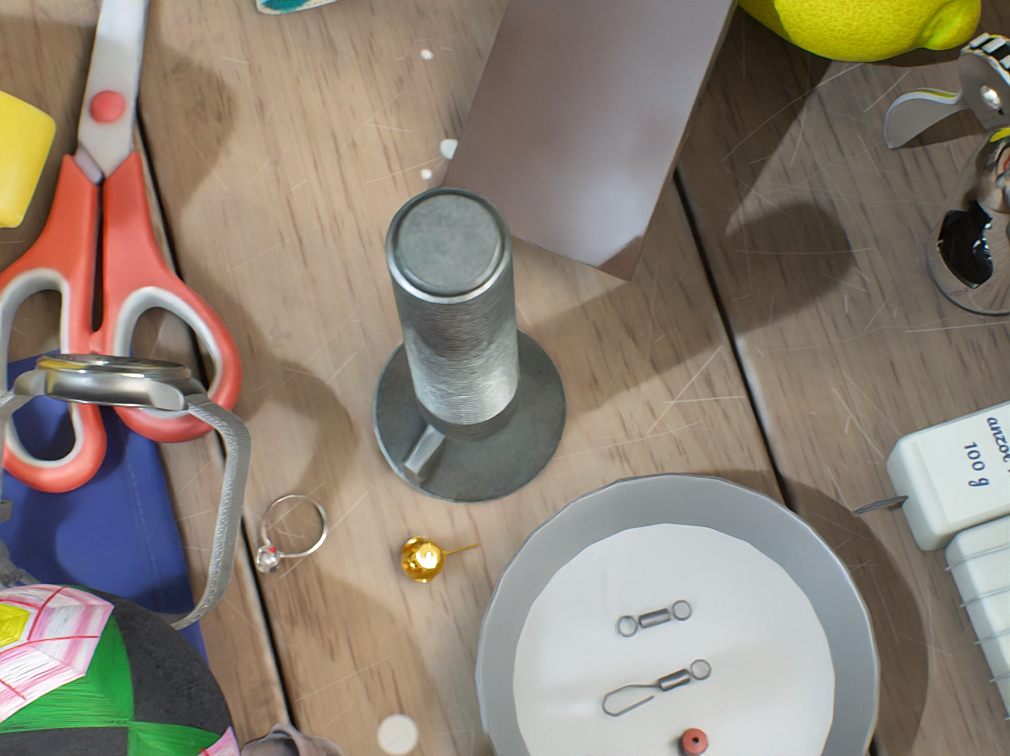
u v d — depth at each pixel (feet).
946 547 1.902
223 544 1.813
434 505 1.927
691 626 1.875
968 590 1.841
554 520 1.843
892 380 1.953
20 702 1.558
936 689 1.862
